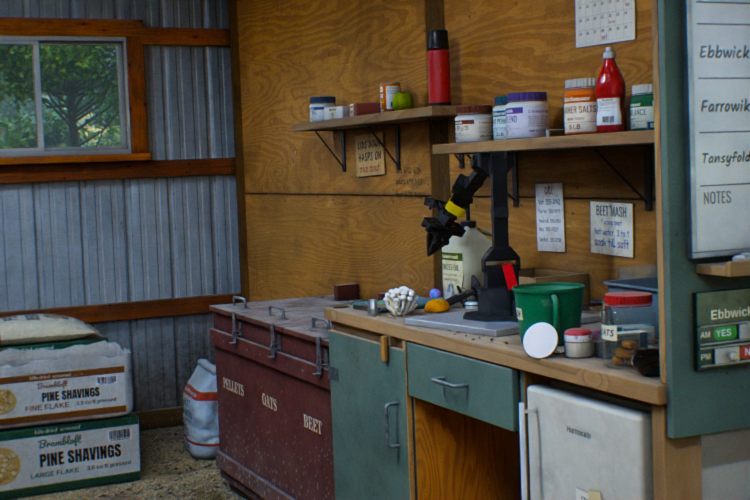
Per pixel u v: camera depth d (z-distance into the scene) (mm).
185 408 5775
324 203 5380
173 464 5577
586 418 2545
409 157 4592
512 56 3881
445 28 4274
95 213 6223
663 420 2323
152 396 6388
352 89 5035
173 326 6418
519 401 2806
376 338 3503
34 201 6109
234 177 6527
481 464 3396
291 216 5762
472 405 2964
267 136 6002
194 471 5437
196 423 5640
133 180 6298
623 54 3354
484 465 3401
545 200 3746
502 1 3916
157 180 6355
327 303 4969
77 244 6190
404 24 4565
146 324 6360
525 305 2845
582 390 2667
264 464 4595
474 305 3609
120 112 6254
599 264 3515
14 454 5068
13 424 5067
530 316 2840
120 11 6252
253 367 4646
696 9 2267
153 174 6301
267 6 5894
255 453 4685
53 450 5137
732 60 2307
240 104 6343
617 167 3409
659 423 2334
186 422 5765
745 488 2500
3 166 5986
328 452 3999
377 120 4391
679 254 2287
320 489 4084
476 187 3479
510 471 3437
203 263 6477
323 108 5023
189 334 6458
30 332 5540
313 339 4002
